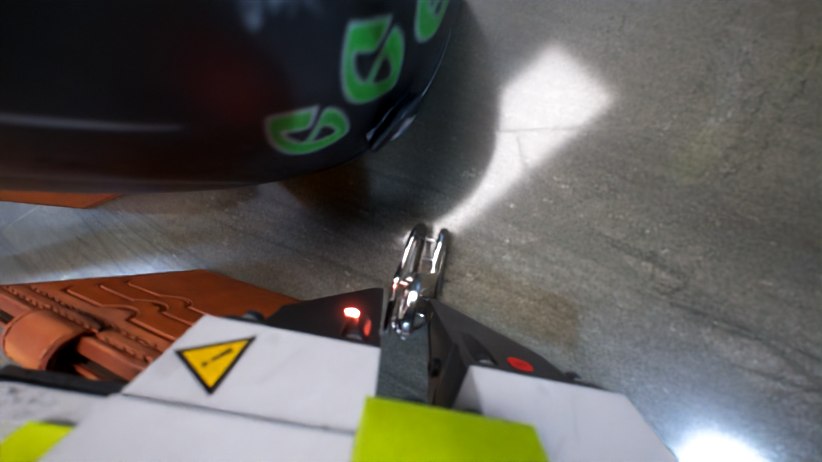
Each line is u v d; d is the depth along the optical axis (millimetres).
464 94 144
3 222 284
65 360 90
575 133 127
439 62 140
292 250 172
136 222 219
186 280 159
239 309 132
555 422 56
